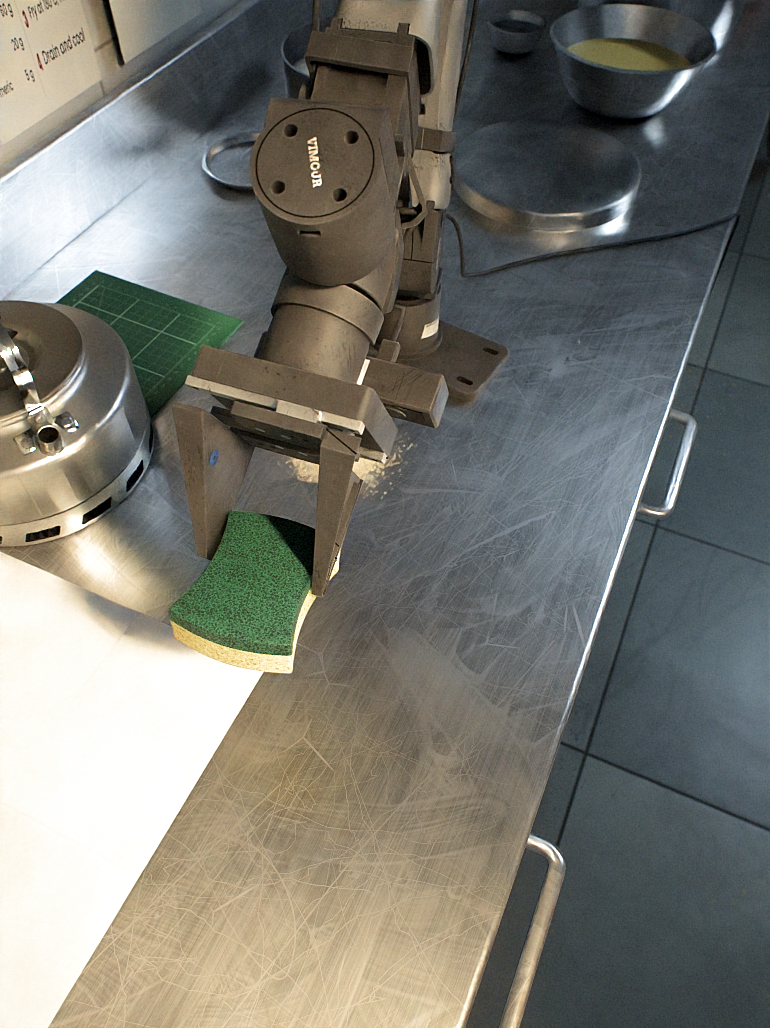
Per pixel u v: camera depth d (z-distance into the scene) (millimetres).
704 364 2022
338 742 515
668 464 1813
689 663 1505
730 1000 1168
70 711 526
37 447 554
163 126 929
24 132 779
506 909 1241
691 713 1443
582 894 1255
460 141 994
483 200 881
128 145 886
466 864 470
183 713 526
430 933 447
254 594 433
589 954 1204
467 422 693
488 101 1060
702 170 954
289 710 529
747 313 2150
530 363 741
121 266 830
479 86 1086
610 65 1028
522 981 519
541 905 548
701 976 1187
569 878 1270
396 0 435
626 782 1365
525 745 515
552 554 608
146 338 755
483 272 817
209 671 545
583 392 717
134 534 617
